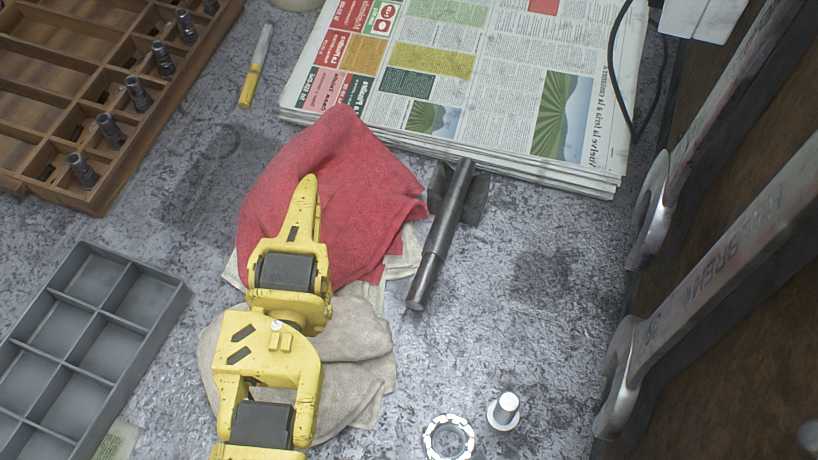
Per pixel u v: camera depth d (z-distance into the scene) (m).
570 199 0.753
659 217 0.427
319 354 0.604
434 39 0.824
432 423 0.611
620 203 0.749
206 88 0.839
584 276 0.706
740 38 0.442
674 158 0.426
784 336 0.235
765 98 0.342
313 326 0.426
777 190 0.237
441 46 0.819
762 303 0.265
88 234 0.740
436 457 0.587
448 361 0.664
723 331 0.298
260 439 0.368
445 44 0.820
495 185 0.763
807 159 0.219
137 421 0.639
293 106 0.777
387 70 0.801
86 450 0.607
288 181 0.641
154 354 0.665
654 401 0.378
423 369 0.660
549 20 0.837
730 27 0.468
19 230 0.743
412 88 0.787
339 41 0.825
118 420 0.640
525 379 0.654
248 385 0.405
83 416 0.637
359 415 0.632
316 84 0.792
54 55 0.831
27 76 0.842
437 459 0.587
